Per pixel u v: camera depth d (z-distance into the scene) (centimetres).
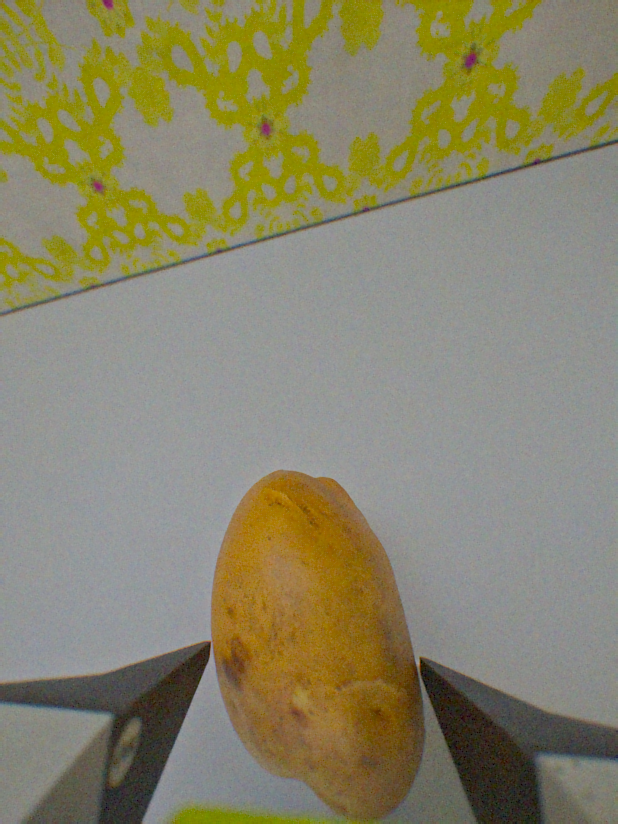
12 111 26.1
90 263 38.0
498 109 28.4
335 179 32.3
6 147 28.0
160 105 26.5
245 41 23.8
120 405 26.7
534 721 6.3
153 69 24.7
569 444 16.4
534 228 26.9
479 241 27.6
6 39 22.8
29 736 5.0
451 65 25.7
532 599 13.3
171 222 34.7
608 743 5.6
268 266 33.7
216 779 12.5
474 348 21.3
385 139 29.7
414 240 30.0
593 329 19.9
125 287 39.1
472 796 6.9
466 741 7.3
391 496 17.1
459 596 13.9
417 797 11.0
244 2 22.2
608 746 5.6
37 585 19.1
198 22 22.8
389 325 24.4
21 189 30.9
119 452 23.7
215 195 32.7
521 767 5.4
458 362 21.0
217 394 24.7
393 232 31.7
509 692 11.9
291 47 24.2
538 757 5.0
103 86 25.2
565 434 16.7
